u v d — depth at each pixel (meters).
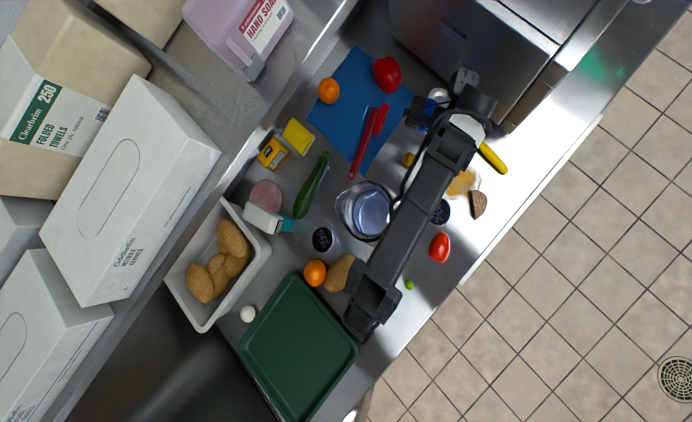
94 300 0.381
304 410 0.863
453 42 0.651
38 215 0.457
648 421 1.351
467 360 1.571
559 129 0.747
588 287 1.453
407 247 0.438
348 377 0.840
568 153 0.782
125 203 0.366
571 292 1.471
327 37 0.396
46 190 0.442
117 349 0.717
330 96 0.864
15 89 0.362
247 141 0.402
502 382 1.519
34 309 0.394
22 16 0.371
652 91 1.446
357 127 0.891
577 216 1.489
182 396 0.756
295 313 0.895
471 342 1.573
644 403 1.360
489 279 1.573
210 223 0.932
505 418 1.503
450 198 0.803
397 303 0.416
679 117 1.409
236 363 0.971
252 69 0.385
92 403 0.604
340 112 0.909
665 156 1.412
